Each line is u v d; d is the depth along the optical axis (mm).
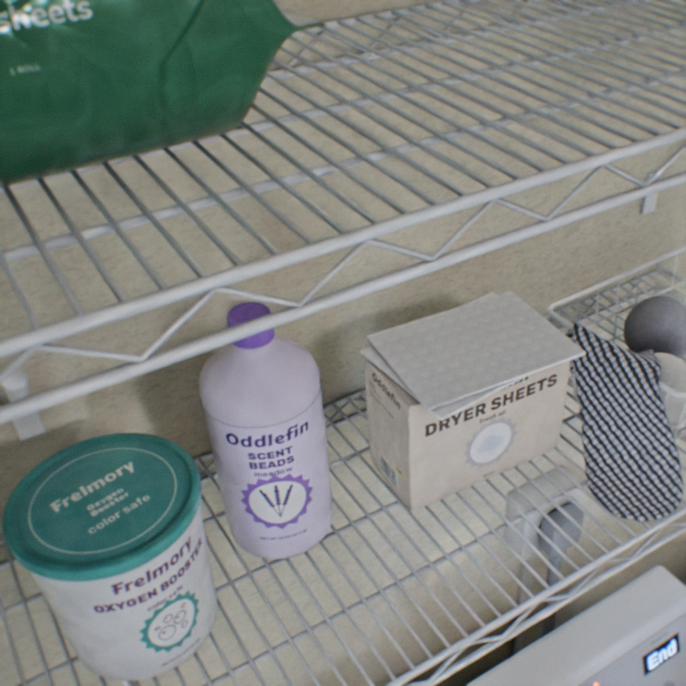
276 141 633
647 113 446
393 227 350
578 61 519
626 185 897
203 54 363
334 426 787
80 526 513
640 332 812
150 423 709
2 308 583
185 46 356
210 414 574
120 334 647
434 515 694
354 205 362
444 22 597
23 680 577
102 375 311
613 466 727
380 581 1041
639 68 812
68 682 822
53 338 291
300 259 332
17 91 327
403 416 636
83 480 546
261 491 603
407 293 798
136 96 356
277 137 632
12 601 728
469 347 671
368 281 363
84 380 309
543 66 742
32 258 576
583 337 740
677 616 1124
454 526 1069
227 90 381
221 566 655
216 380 566
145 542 503
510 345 673
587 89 478
